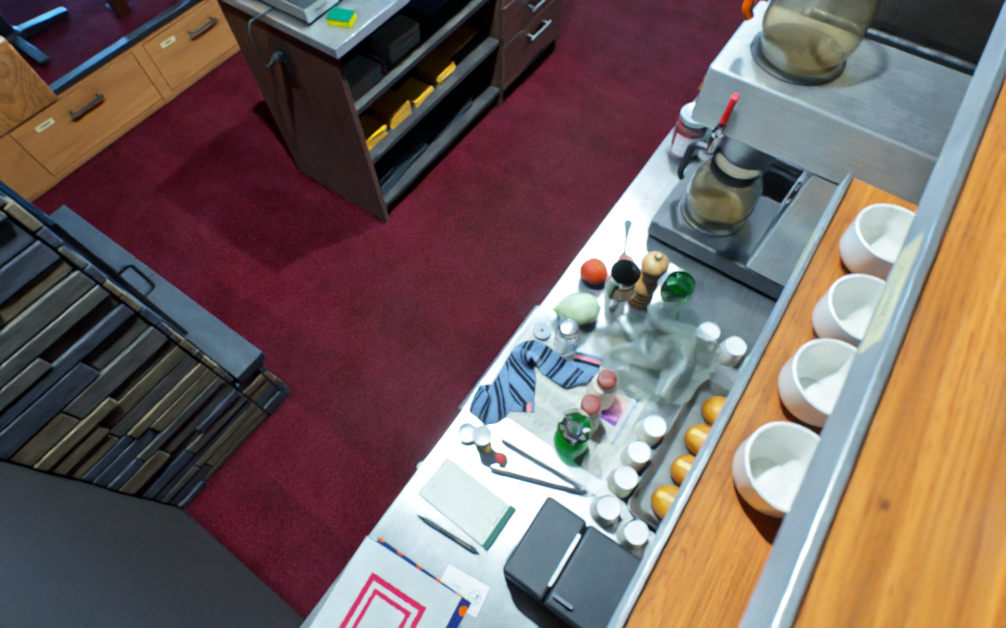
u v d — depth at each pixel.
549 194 2.536
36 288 1.086
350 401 2.075
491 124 2.750
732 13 3.147
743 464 0.520
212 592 1.394
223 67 2.971
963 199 0.337
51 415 1.255
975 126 0.354
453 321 2.231
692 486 0.559
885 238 0.687
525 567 0.866
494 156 2.650
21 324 1.092
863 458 0.264
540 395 1.137
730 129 0.965
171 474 1.739
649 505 1.031
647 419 1.058
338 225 2.464
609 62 2.960
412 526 1.020
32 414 1.213
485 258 2.373
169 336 1.436
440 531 1.007
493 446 1.089
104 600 0.990
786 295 0.663
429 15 2.170
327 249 2.403
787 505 0.544
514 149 2.670
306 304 2.274
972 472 0.260
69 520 1.187
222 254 2.396
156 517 1.618
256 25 1.843
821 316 0.609
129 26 2.591
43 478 1.292
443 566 0.988
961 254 0.318
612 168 2.607
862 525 0.249
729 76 0.893
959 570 0.240
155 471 1.657
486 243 2.410
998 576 0.239
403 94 2.289
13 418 1.181
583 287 1.259
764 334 0.649
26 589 0.856
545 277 2.325
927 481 0.258
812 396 0.605
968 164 0.339
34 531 1.037
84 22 2.608
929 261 0.306
